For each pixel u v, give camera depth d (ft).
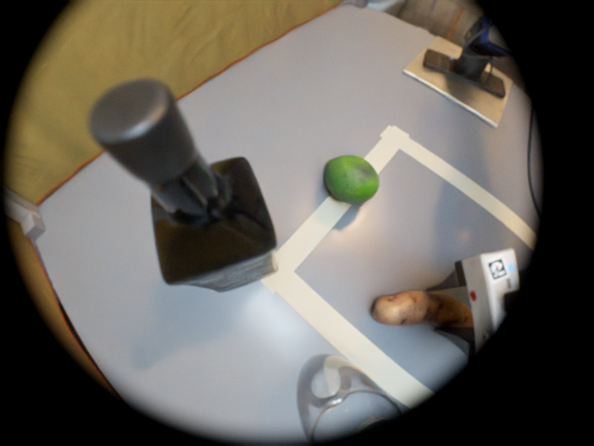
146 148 0.251
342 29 1.880
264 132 1.358
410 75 1.556
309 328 0.882
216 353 0.845
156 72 1.289
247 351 0.847
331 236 1.057
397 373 0.783
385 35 1.837
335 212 1.110
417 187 1.161
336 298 0.932
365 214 1.102
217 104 1.479
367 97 1.476
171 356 0.838
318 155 1.270
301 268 0.994
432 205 1.111
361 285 0.952
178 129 0.276
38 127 0.970
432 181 1.174
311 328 0.882
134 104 0.250
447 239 1.026
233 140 1.336
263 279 0.976
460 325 0.753
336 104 1.450
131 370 0.805
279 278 0.976
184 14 1.186
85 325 0.881
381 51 1.722
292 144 1.311
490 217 1.065
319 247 1.035
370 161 1.241
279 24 1.733
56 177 1.181
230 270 0.550
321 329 0.878
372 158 1.250
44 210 1.151
